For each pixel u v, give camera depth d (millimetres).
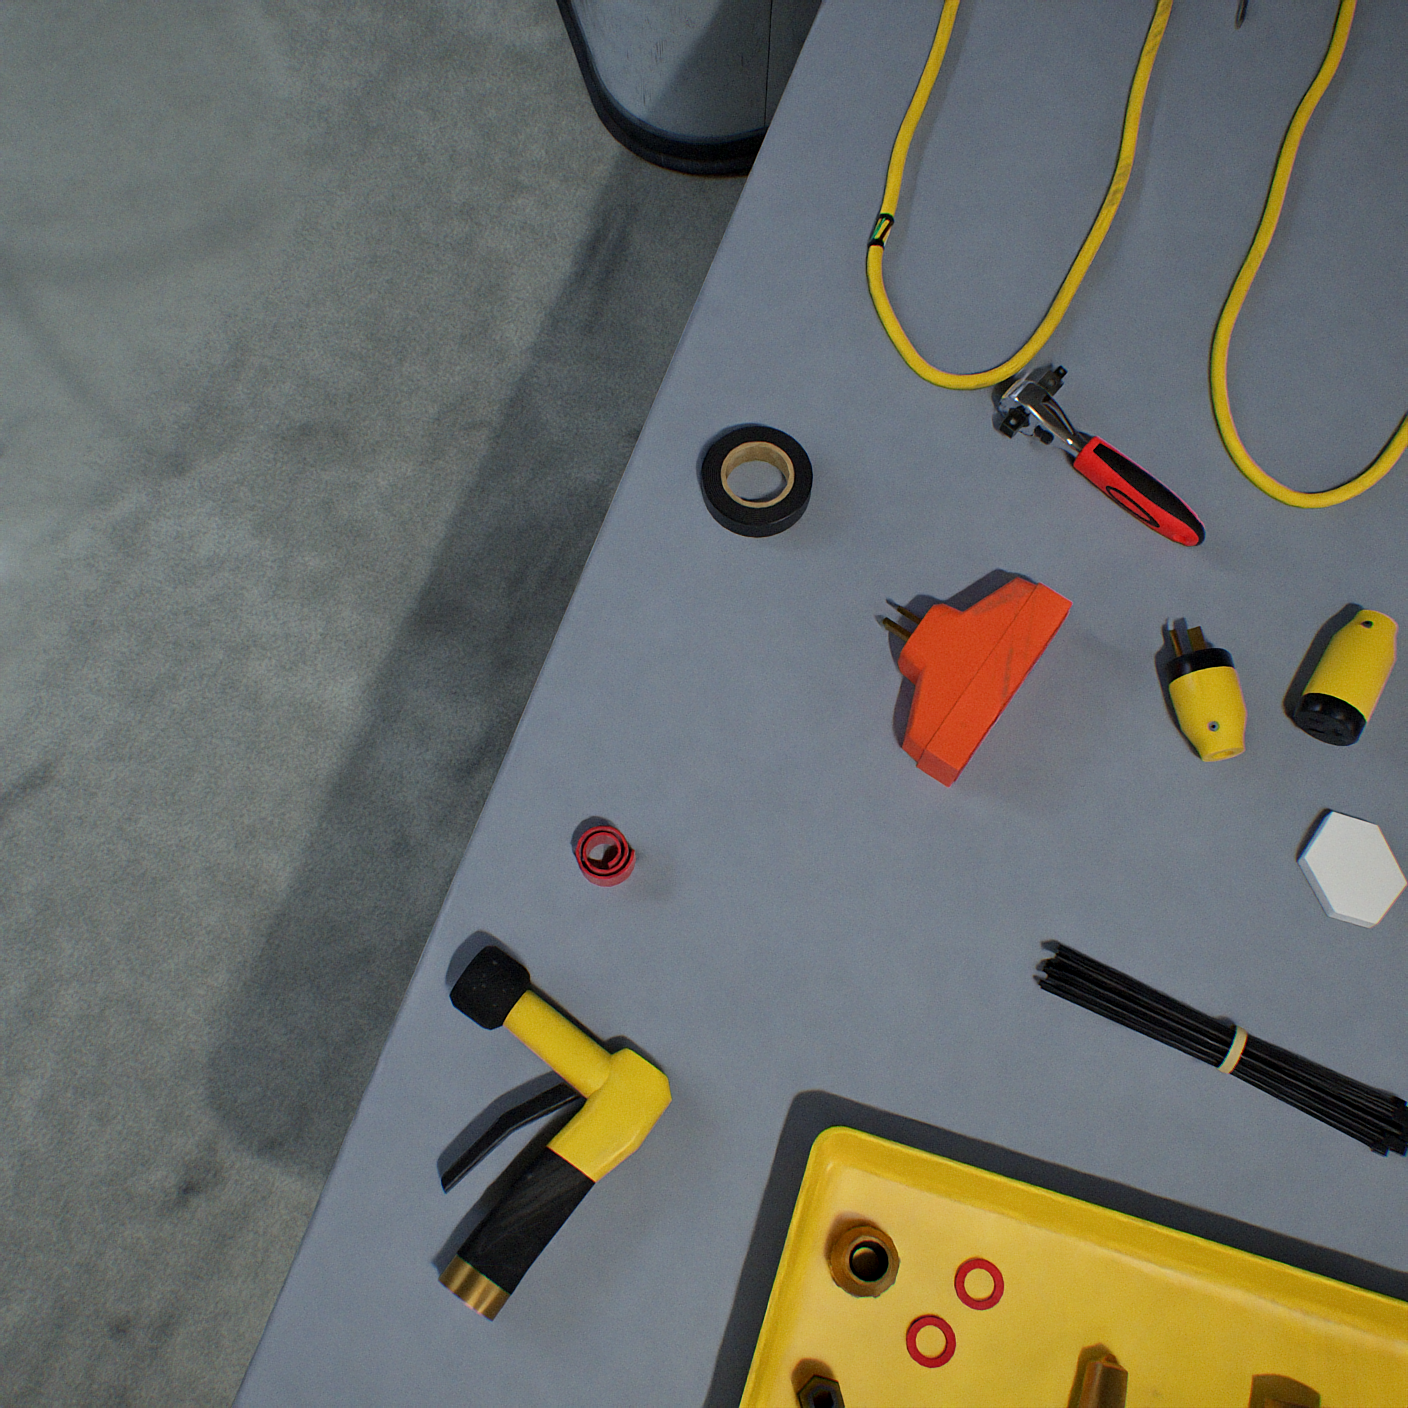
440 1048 960
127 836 1759
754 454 1068
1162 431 1082
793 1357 906
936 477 1072
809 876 992
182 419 1910
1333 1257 926
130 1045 1692
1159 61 1171
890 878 991
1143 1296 916
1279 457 1077
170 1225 1639
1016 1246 924
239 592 1845
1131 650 1036
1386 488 1070
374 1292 920
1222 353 1090
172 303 1957
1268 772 1012
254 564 1855
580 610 1044
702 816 1003
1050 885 990
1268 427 1083
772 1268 924
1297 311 1110
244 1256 1630
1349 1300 885
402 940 1726
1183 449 1078
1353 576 1051
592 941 980
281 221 1991
